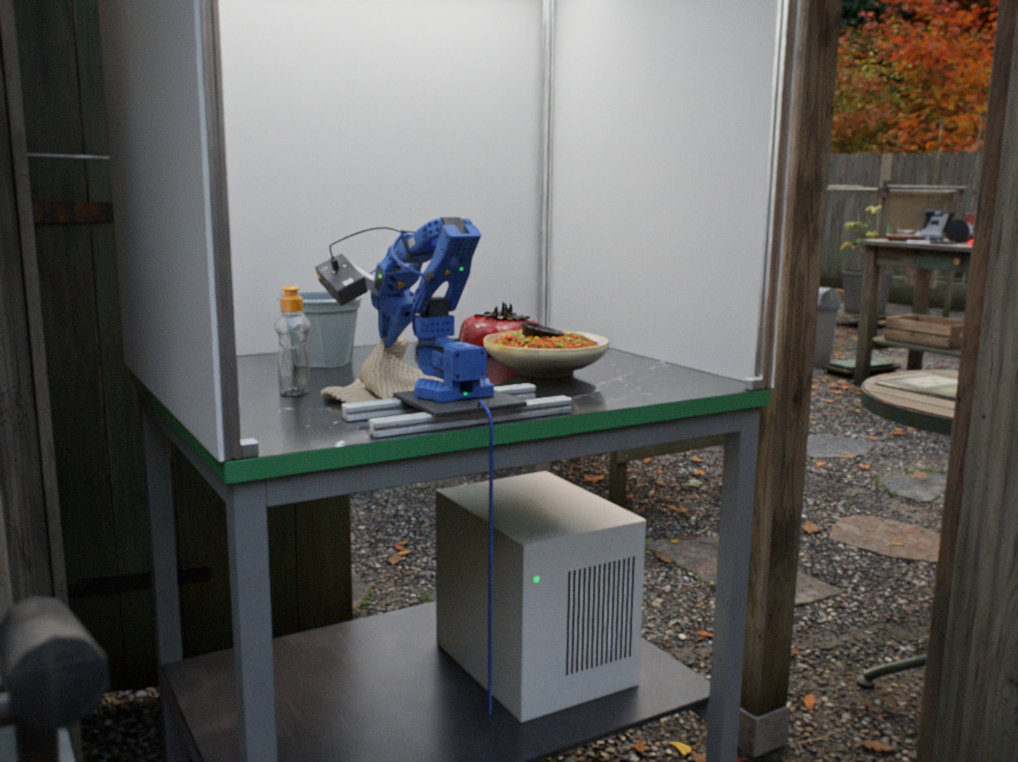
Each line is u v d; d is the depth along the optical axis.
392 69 1.764
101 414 1.880
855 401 4.959
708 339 1.595
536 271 2.005
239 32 1.615
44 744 0.466
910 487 3.512
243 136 1.649
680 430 1.413
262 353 1.737
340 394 1.346
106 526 1.926
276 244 1.713
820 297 5.769
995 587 1.343
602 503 1.661
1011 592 1.323
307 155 1.712
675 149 1.621
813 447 4.046
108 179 1.799
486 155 1.896
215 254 1.012
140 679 2.010
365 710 1.556
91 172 1.788
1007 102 1.261
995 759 1.369
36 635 0.299
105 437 1.891
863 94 21.890
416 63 1.786
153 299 1.318
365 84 1.743
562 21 1.876
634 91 1.702
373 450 1.150
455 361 1.229
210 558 2.003
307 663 1.707
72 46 1.738
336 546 2.080
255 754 1.155
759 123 1.449
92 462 1.894
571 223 1.915
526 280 1.997
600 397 1.404
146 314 1.380
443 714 1.546
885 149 21.857
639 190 1.717
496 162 1.910
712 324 1.583
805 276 1.667
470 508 1.627
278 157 1.687
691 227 1.605
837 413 4.659
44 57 1.728
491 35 1.853
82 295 1.827
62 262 1.805
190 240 1.075
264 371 1.573
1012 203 1.268
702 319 1.603
